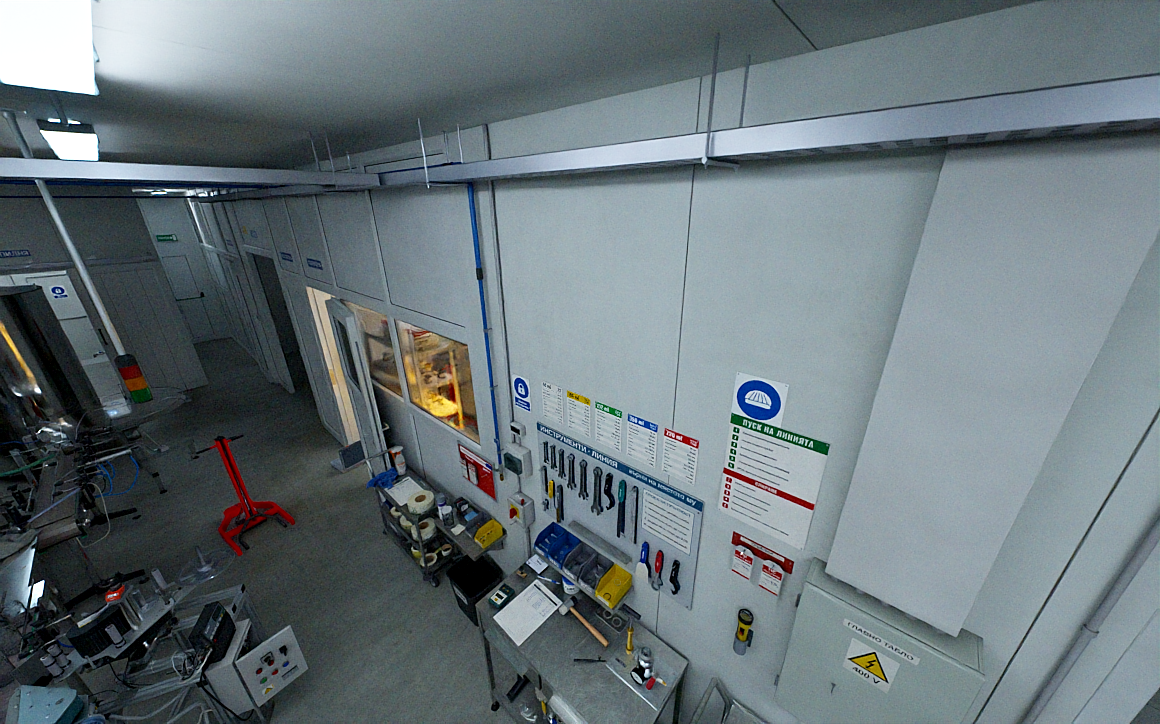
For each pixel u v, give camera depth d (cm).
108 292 579.4
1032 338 77.8
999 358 81.6
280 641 216.5
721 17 74.9
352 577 326.6
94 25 74.7
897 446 98.1
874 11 73.3
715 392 134.9
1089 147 67.0
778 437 124.4
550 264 169.4
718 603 161.6
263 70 100.3
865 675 114.2
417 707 241.3
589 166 113.3
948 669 99.2
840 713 123.3
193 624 223.1
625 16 74.0
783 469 126.3
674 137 95.1
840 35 83.8
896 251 92.9
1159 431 75.1
